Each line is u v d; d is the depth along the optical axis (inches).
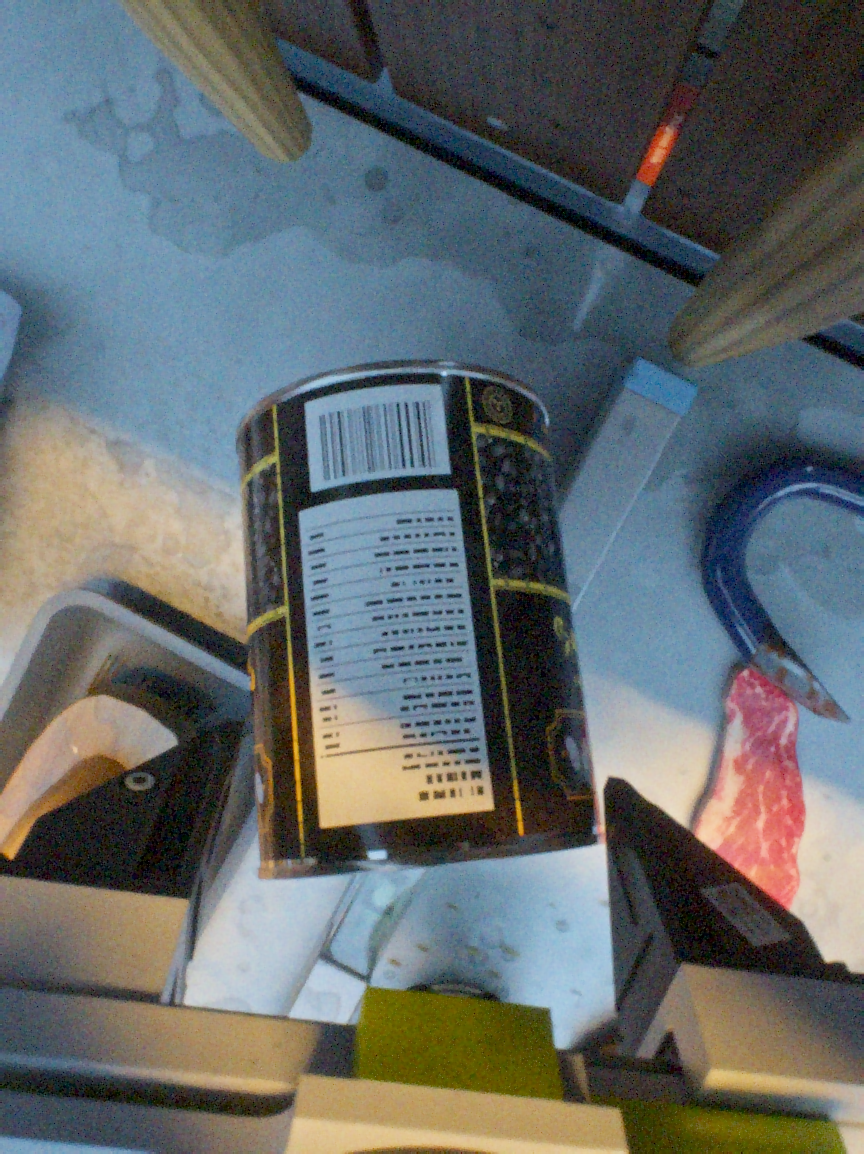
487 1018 5.33
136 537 14.07
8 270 13.73
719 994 6.34
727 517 12.61
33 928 5.75
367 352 13.48
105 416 13.90
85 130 13.39
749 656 12.61
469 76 10.93
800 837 13.47
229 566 14.04
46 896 5.96
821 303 6.39
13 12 13.26
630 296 13.10
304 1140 4.73
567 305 13.18
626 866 7.99
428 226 13.19
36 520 14.15
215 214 13.40
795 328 7.24
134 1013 5.36
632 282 13.07
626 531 13.52
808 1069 5.97
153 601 14.20
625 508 11.62
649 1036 6.85
